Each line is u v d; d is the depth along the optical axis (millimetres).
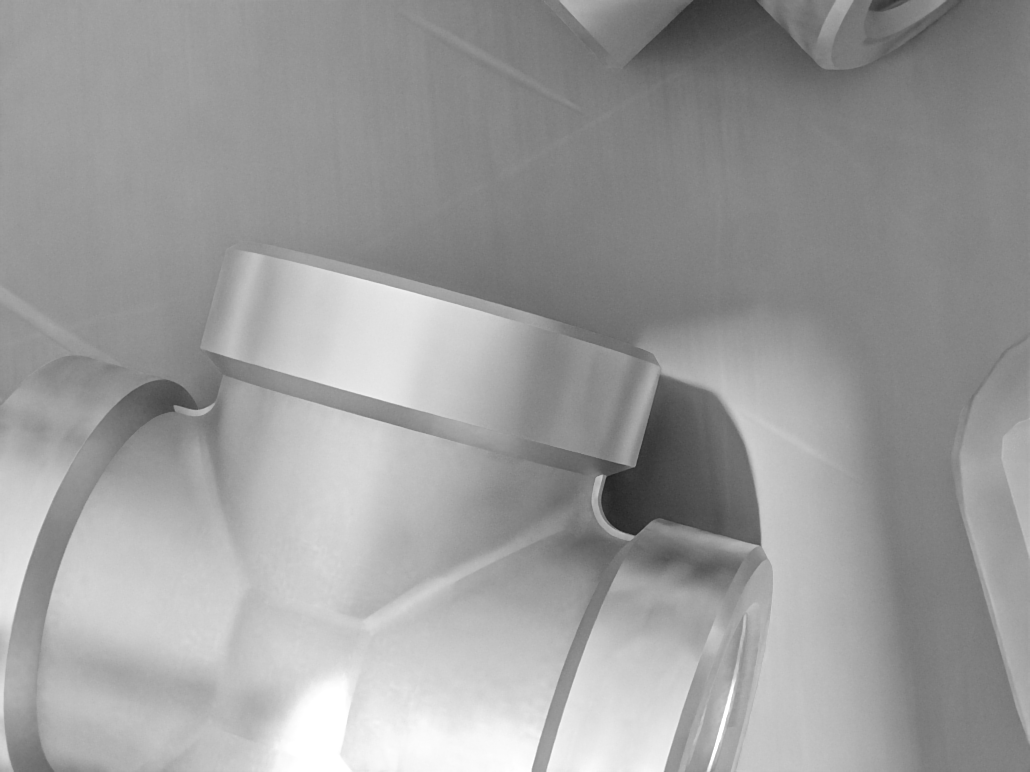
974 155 102
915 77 103
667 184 105
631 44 96
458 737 88
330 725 89
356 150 108
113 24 112
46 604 92
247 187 109
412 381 88
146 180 111
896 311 102
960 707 100
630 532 104
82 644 92
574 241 106
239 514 91
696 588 88
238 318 92
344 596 89
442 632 89
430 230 107
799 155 104
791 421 103
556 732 86
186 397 102
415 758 88
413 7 108
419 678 88
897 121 103
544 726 87
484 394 89
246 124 110
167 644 91
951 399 101
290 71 109
